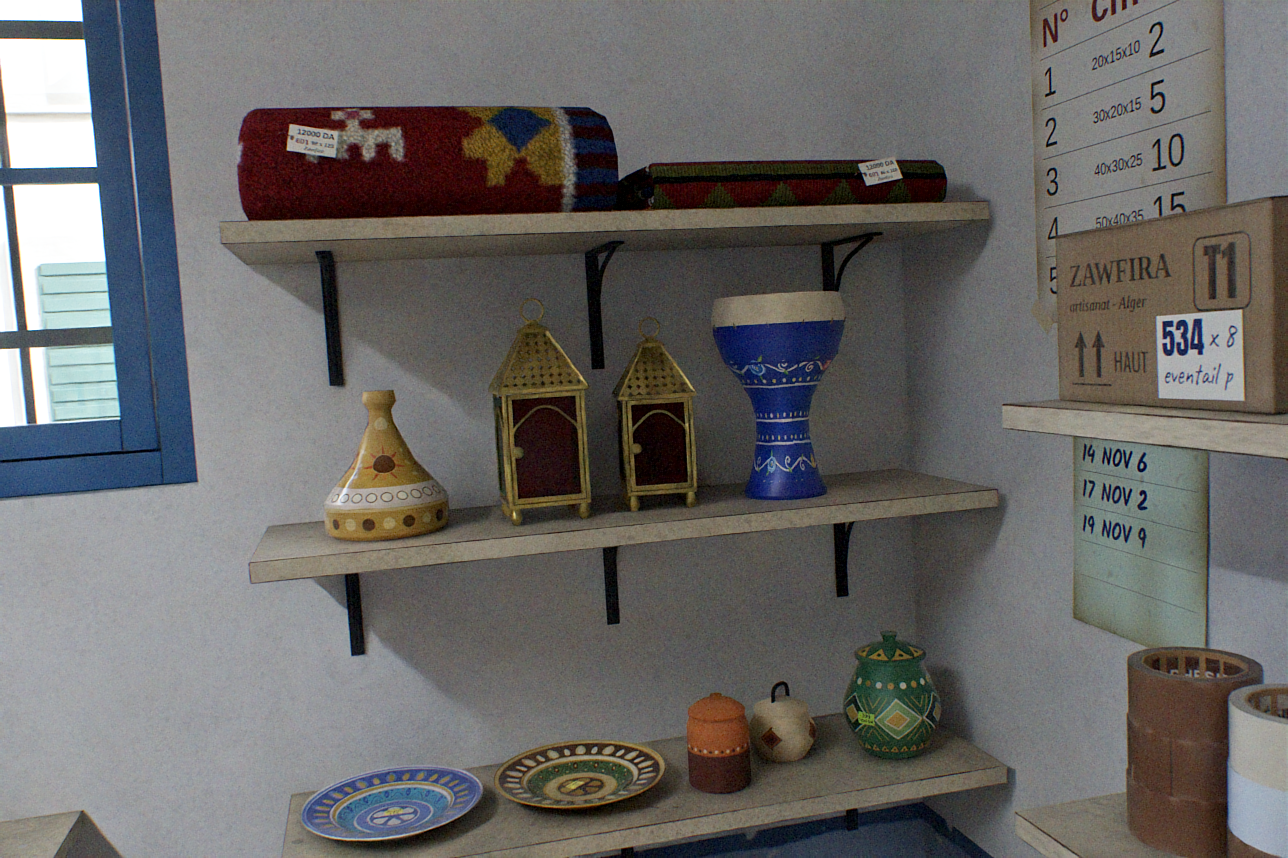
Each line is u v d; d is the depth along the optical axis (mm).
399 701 1505
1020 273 1359
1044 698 1378
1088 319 896
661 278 1559
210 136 1401
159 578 1419
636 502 1385
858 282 1634
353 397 1465
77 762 1408
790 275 1607
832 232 1427
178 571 1424
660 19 1535
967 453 1511
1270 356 712
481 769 1522
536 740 1556
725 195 1320
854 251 1522
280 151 1193
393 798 1424
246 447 1435
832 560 1652
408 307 1475
